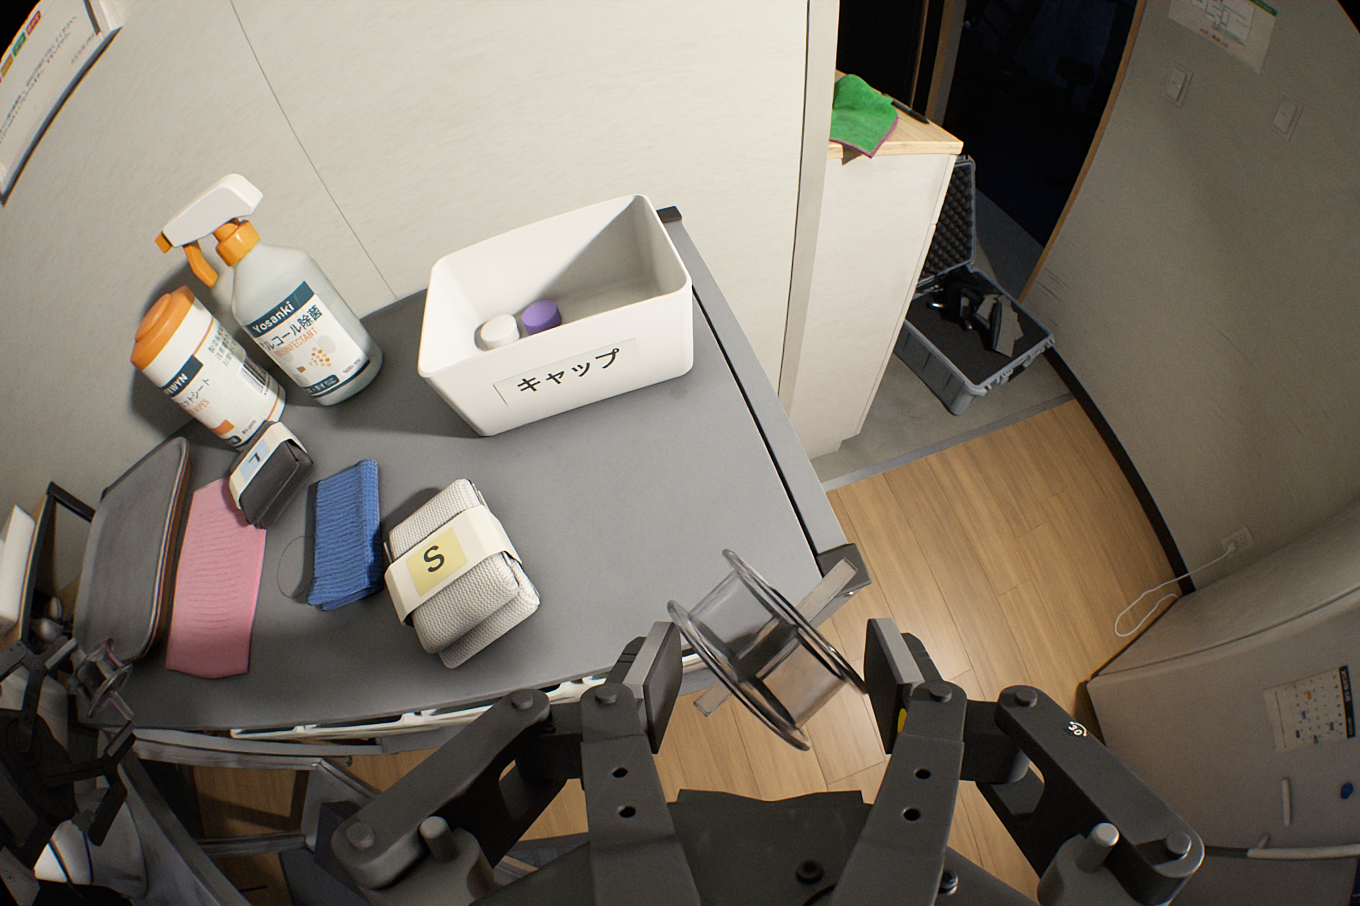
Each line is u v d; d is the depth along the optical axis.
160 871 0.173
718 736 0.969
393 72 0.228
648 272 0.366
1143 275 0.862
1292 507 0.494
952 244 1.342
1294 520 0.487
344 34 0.181
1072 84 2.315
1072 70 2.133
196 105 0.148
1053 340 1.240
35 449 0.215
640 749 0.070
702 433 0.296
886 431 1.310
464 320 0.333
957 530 1.145
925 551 1.129
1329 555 0.278
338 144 0.255
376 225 0.335
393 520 0.286
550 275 0.343
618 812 0.056
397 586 0.229
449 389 0.252
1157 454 0.992
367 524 0.270
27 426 0.185
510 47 0.249
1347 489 0.300
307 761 0.780
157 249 0.217
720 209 0.449
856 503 1.213
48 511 0.251
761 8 0.265
